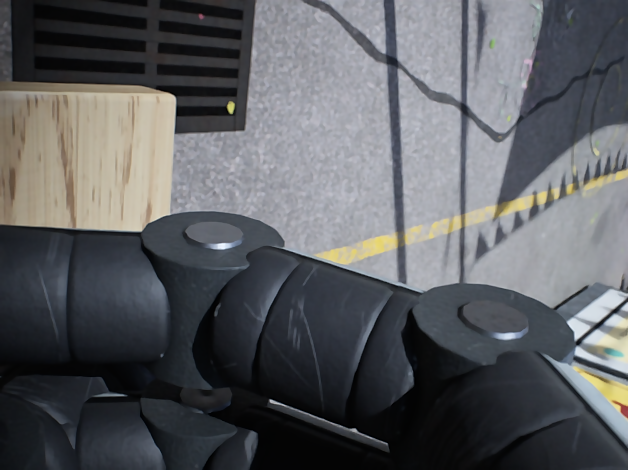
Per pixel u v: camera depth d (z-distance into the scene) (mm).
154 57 1178
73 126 249
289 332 77
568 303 3625
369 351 75
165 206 293
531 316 79
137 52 1148
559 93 2801
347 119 1679
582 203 3508
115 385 96
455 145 2183
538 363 69
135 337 80
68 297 77
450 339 72
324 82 1568
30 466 77
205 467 91
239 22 1310
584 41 2873
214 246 83
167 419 90
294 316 77
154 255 79
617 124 3627
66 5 1029
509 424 63
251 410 94
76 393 91
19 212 241
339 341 76
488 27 2142
